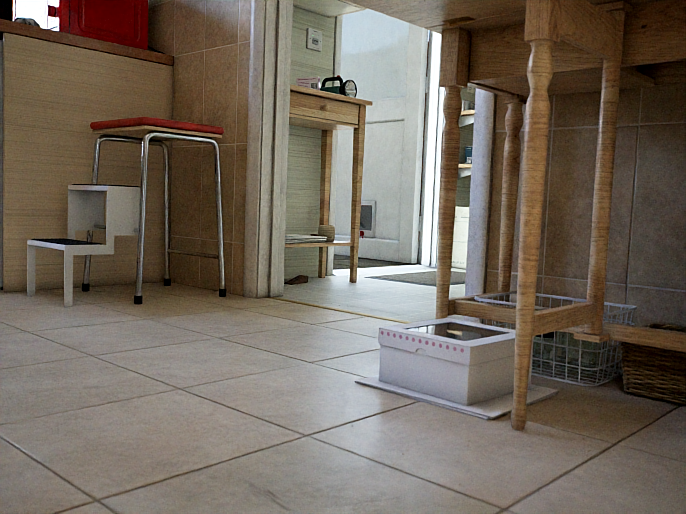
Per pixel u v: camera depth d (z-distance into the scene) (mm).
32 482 823
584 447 1023
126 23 2698
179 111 2726
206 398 1200
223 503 787
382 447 989
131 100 2619
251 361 1484
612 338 1290
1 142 2310
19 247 2359
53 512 749
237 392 1241
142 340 1654
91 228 2396
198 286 2676
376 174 4205
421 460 945
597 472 926
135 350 1545
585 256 1613
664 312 1496
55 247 2103
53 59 2390
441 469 915
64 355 1471
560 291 1658
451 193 1478
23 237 2366
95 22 2606
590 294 1270
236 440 994
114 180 2595
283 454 946
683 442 1064
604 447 1027
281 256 2500
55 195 2435
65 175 2455
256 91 2384
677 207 1471
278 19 2387
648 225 1513
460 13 1337
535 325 1092
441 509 794
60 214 2454
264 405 1169
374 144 4212
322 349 1633
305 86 2946
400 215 4046
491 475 901
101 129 2366
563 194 1645
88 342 1608
